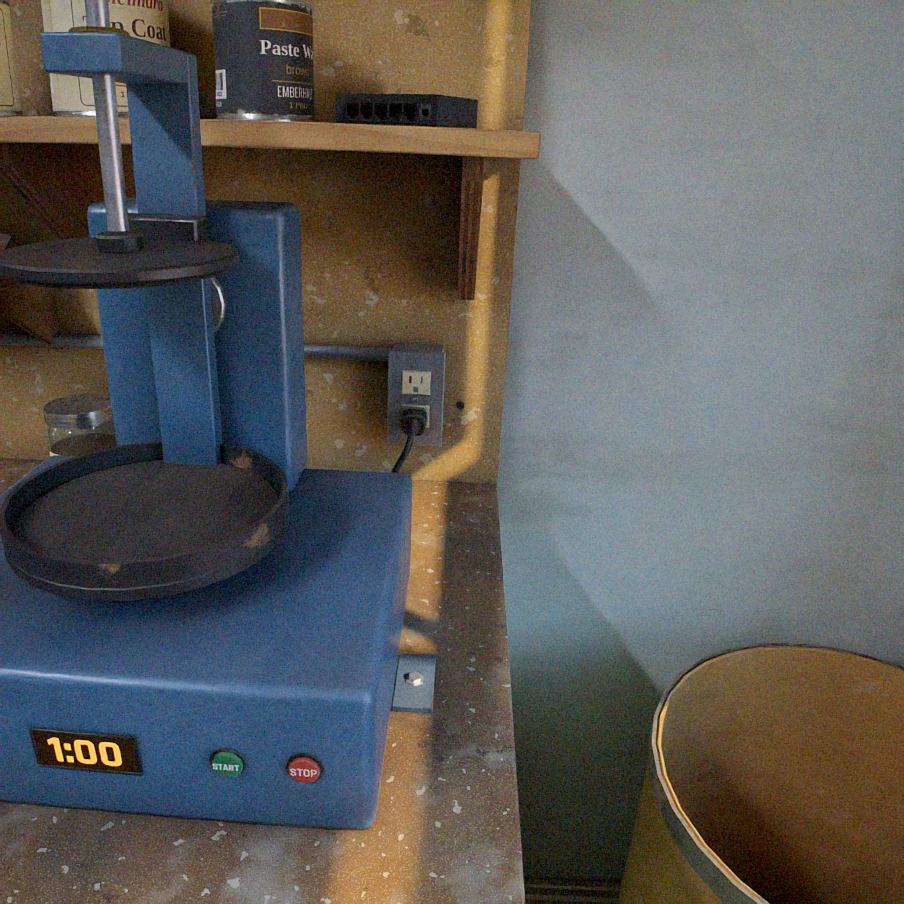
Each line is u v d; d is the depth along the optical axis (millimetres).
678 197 828
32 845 428
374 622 469
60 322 857
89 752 428
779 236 841
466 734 532
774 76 776
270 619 466
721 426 932
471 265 734
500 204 793
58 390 890
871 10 747
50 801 447
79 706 416
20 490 504
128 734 423
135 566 426
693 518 983
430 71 744
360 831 452
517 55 736
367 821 445
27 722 422
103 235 431
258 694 410
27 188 639
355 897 411
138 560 428
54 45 379
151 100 483
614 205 834
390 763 504
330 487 643
